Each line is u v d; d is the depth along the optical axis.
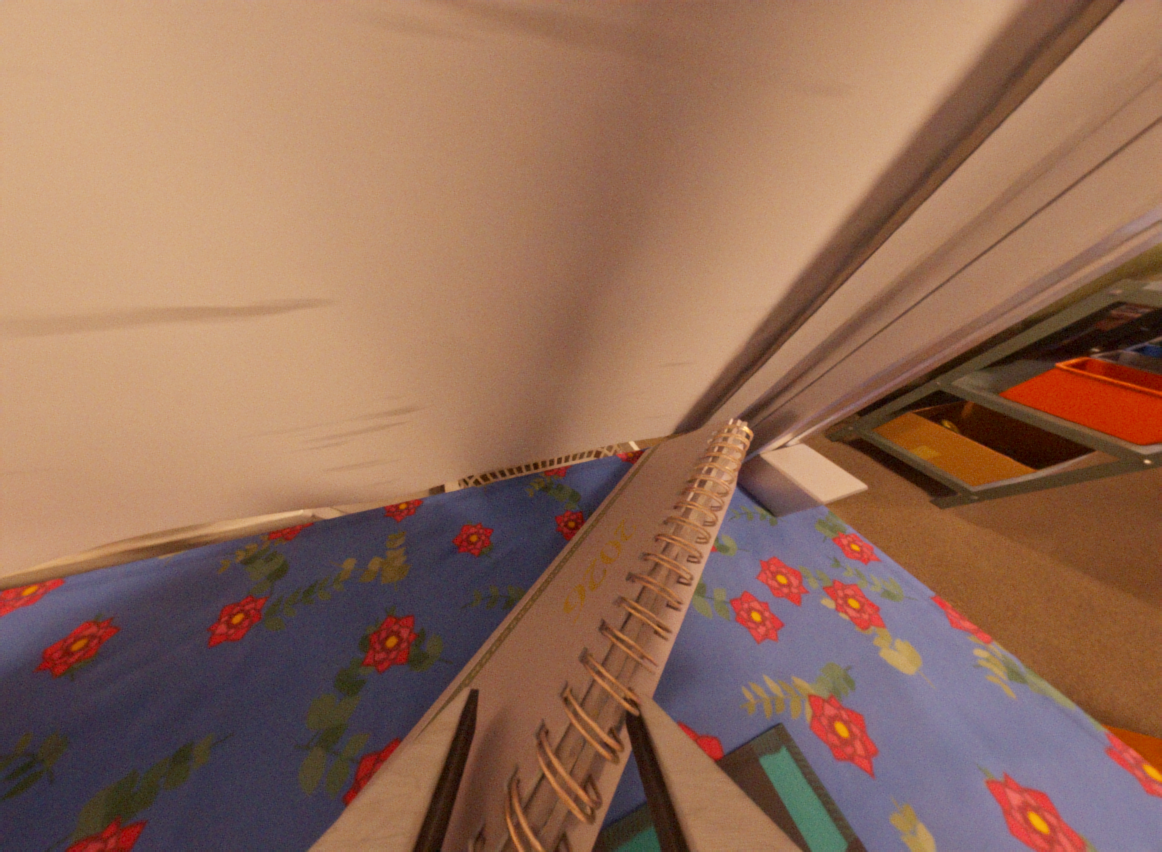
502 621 0.111
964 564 0.711
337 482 0.125
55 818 0.074
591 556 0.104
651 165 0.059
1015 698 0.098
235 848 0.071
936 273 0.083
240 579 0.120
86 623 0.106
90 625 0.106
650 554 0.078
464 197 0.055
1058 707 0.097
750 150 0.063
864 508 0.835
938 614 0.118
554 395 0.122
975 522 0.810
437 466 0.143
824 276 0.103
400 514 0.147
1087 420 0.614
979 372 0.820
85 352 0.056
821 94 0.058
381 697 0.093
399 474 0.135
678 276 0.087
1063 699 0.099
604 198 0.062
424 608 0.114
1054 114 0.058
